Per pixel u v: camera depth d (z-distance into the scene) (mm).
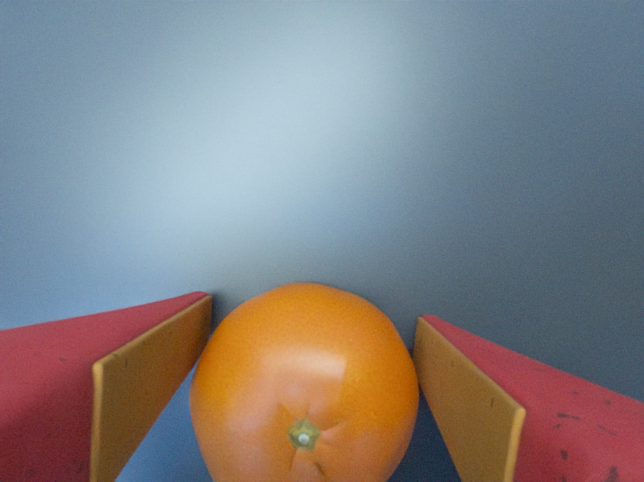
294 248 119
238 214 119
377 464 86
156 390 77
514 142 119
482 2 118
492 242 119
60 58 118
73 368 53
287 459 84
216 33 118
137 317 78
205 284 119
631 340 120
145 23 118
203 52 118
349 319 90
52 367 51
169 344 82
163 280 119
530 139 119
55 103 119
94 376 56
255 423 83
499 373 67
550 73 118
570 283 119
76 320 72
